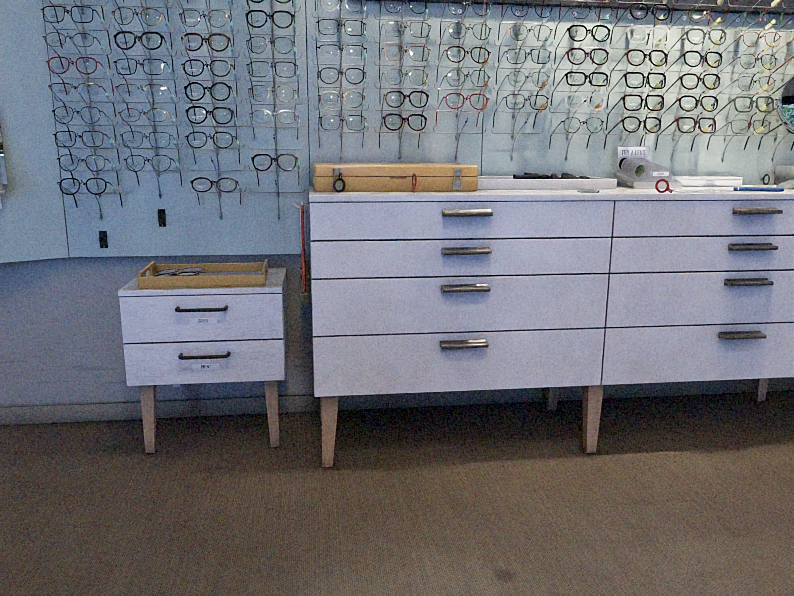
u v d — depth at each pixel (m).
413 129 1.973
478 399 2.380
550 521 1.640
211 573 1.434
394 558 1.489
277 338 2.018
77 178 2.017
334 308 1.772
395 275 1.773
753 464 1.943
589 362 1.901
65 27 1.924
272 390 1.990
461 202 1.753
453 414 2.294
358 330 1.793
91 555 1.494
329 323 1.779
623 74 2.034
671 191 1.828
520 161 2.180
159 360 1.888
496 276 1.811
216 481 1.827
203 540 1.553
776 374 1.988
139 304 1.847
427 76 1.972
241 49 1.998
